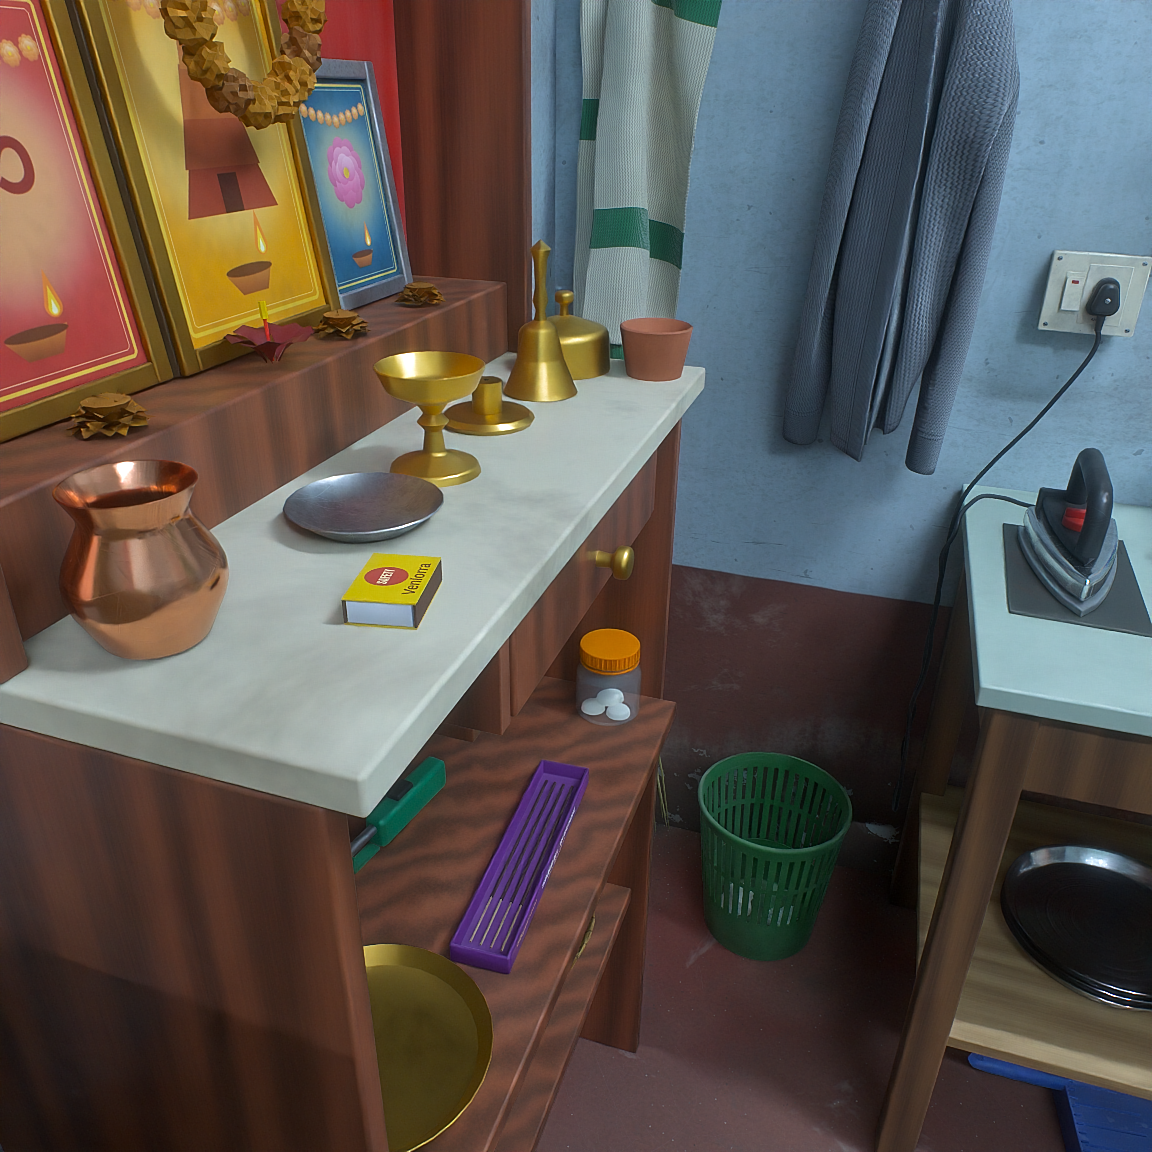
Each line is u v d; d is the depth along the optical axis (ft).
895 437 4.451
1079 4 3.545
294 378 2.038
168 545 1.362
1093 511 3.247
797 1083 4.358
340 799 1.226
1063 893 4.220
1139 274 3.719
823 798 5.445
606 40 3.945
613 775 3.154
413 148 2.973
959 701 4.671
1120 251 3.843
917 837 5.086
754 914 4.790
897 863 5.234
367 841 2.767
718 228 4.308
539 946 2.515
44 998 1.719
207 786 1.303
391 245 2.817
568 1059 3.330
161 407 1.808
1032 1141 4.119
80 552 1.345
